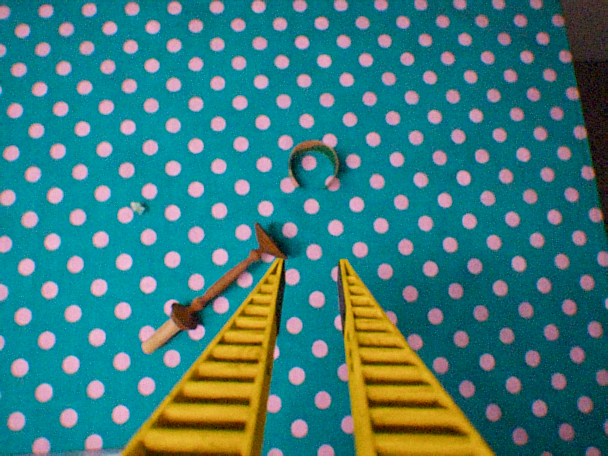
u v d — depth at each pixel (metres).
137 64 0.438
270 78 0.443
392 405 0.113
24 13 0.443
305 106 0.439
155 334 0.364
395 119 0.441
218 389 0.111
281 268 0.182
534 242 0.423
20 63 0.432
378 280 0.408
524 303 0.411
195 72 0.440
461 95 0.451
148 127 0.426
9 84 0.427
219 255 0.404
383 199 0.424
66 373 0.377
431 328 0.402
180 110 0.431
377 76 0.450
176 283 0.397
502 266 0.417
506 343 0.403
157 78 0.436
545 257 0.421
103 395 0.375
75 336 0.383
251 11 0.457
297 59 0.449
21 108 0.422
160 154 0.421
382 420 0.103
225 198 0.416
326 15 0.461
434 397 0.111
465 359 0.398
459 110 0.447
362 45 0.456
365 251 0.413
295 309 0.398
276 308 0.153
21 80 0.428
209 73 0.440
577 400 0.396
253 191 0.418
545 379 0.398
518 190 0.433
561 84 0.460
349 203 0.421
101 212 0.406
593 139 1.434
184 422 0.105
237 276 0.374
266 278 0.173
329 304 0.401
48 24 0.442
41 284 0.391
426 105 0.446
